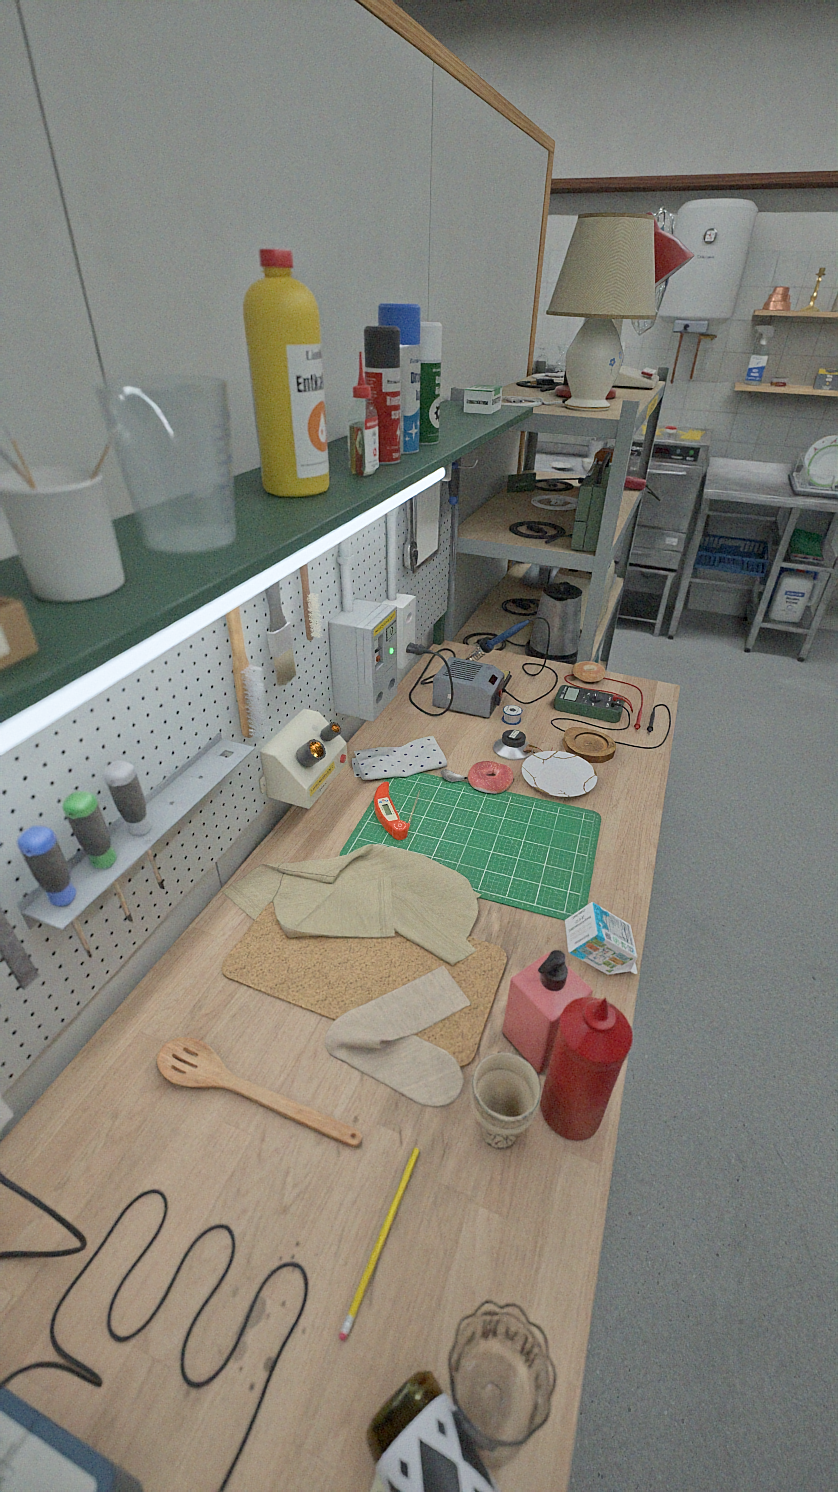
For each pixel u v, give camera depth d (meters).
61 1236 0.712
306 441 0.784
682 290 3.275
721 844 2.544
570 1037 0.713
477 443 1.188
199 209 0.773
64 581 0.530
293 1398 0.612
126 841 0.791
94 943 0.821
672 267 1.546
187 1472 0.573
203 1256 0.700
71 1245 0.706
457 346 1.622
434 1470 0.524
